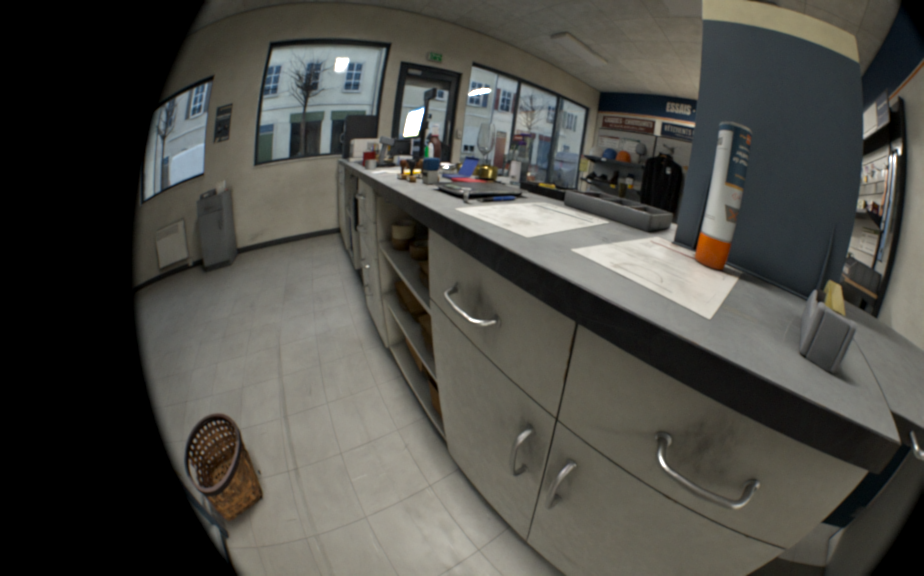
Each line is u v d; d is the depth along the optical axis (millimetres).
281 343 1019
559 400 357
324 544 329
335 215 2748
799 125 325
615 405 292
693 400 226
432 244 556
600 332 268
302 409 762
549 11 2640
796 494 136
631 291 285
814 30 221
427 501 680
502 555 567
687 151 3127
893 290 656
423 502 671
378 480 675
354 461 696
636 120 3527
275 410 658
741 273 438
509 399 444
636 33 2800
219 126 905
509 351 416
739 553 173
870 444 71
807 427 129
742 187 375
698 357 201
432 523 609
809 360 182
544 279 310
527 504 497
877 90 669
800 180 350
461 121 3805
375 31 2211
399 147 1889
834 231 310
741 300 311
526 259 325
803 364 177
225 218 1222
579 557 410
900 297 556
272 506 291
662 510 259
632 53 3479
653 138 3410
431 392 938
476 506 721
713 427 212
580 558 409
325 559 280
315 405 823
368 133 2510
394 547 470
